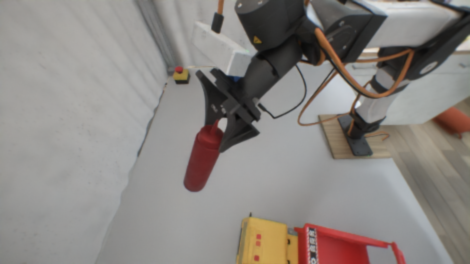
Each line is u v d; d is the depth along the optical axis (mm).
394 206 502
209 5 687
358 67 1022
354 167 576
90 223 436
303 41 216
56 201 352
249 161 600
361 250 388
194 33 188
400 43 258
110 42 509
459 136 1586
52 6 358
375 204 506
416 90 1186
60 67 368
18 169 299
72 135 394
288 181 554
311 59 223
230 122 217
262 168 583
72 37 401
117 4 545
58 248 359
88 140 432
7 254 282
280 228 358
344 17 186
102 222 471
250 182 556
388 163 581
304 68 911
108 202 483
